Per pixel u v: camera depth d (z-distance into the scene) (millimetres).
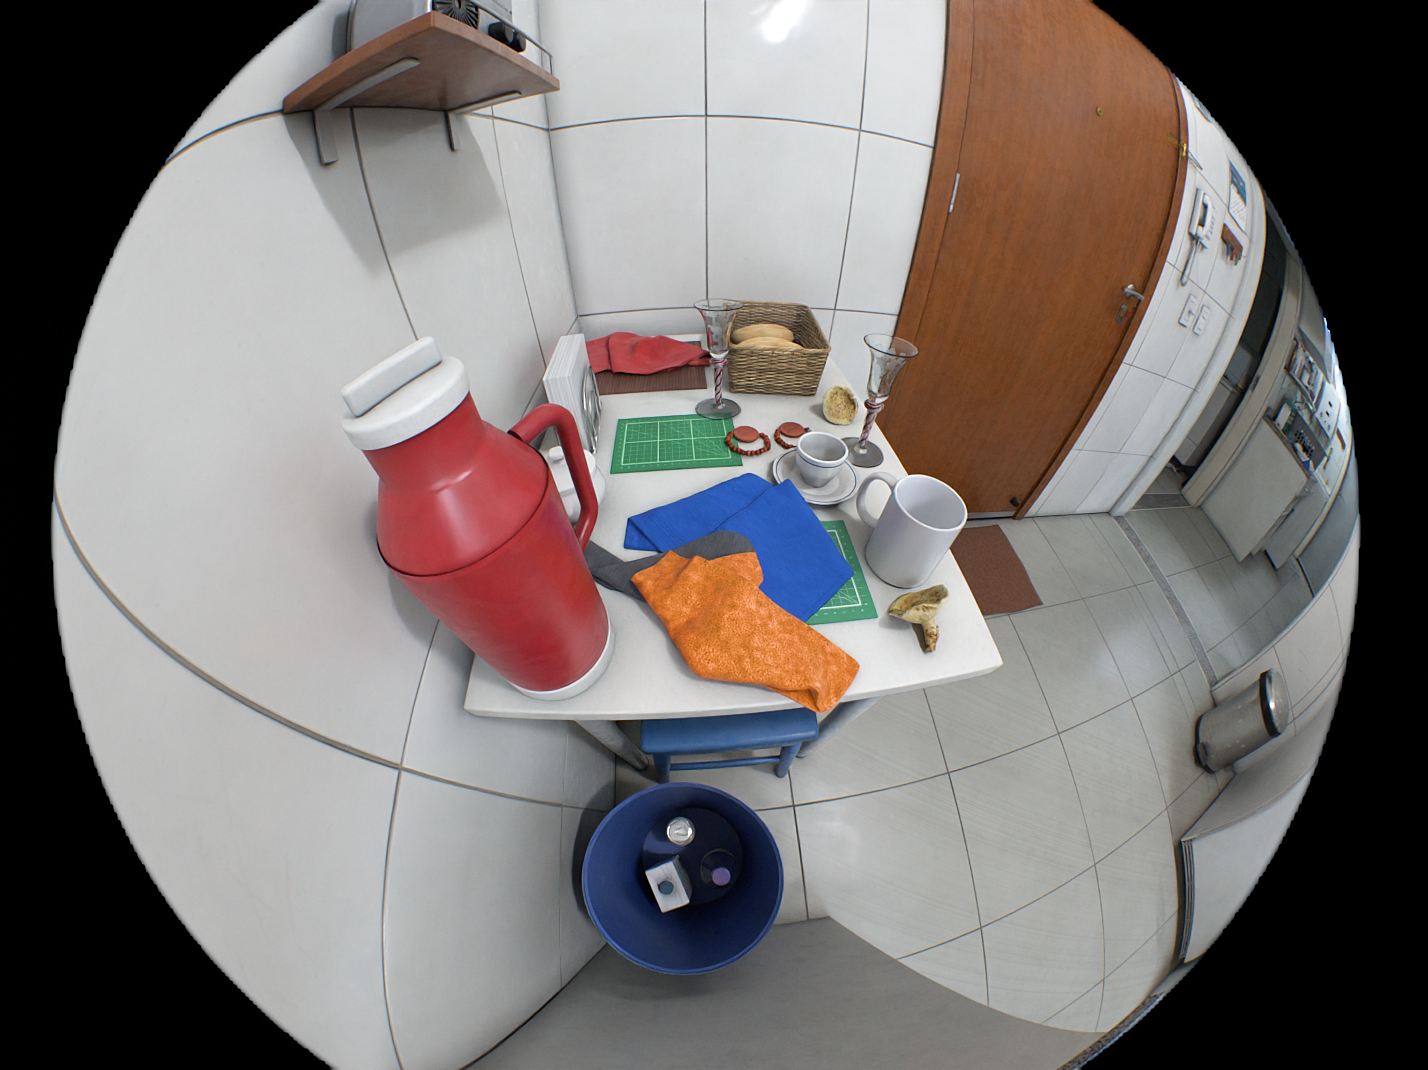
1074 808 717
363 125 137
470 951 212
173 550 80
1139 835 585
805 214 658
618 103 473
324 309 168
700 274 753
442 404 146
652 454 540
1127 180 433
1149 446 1152
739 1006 299
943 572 407
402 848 194
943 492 369
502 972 238
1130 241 562
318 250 148
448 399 148
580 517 332
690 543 424
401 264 236
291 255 128
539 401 586
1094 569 1276
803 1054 175
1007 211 601
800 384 673
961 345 884
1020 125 435
